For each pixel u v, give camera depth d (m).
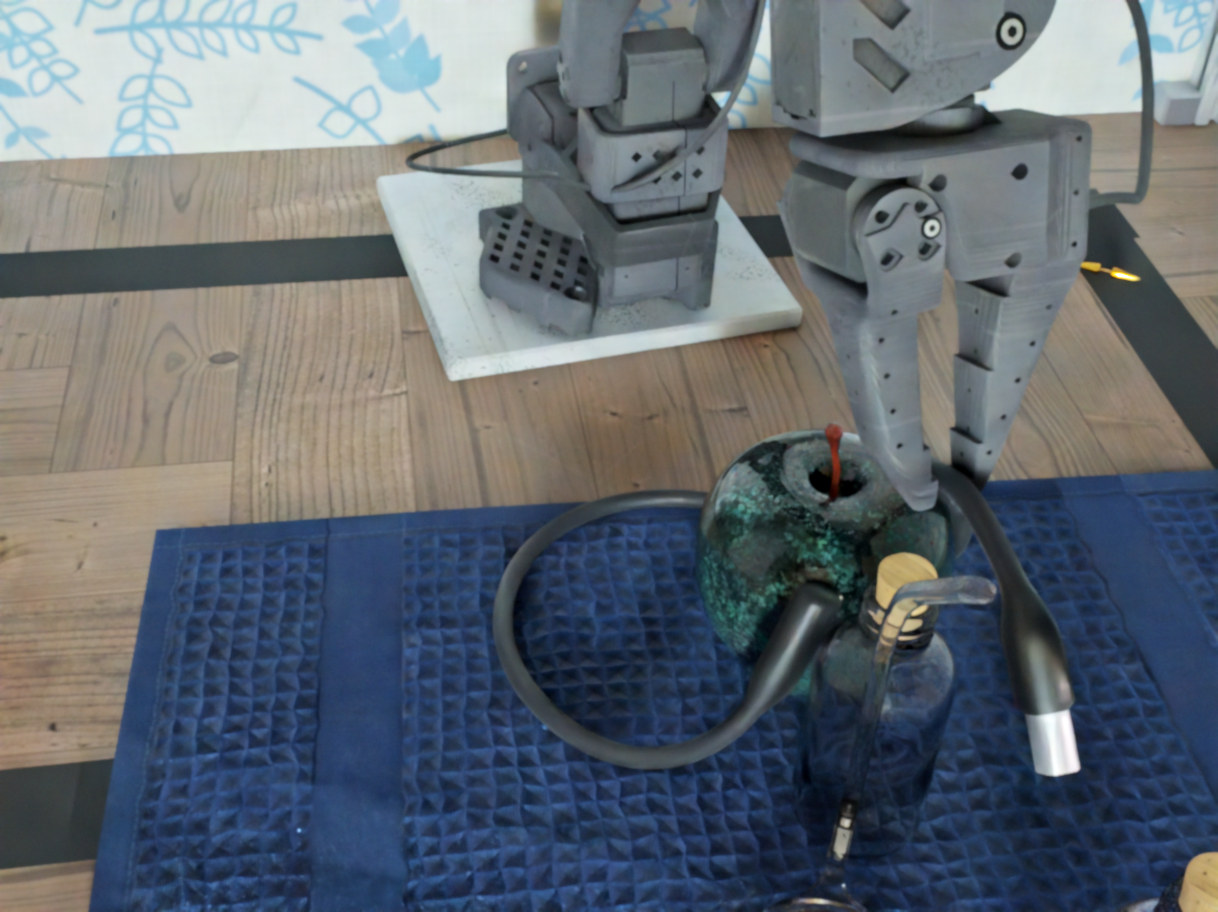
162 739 0.474
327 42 0.736
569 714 0.487
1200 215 0.746
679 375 0.632
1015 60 0.347
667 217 0.585
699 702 0.492
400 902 0.432
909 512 0.445
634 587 0.532
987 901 0.438
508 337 0.631
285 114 0.757
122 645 0.507
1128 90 0.821
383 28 0.736
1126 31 0.797
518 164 0.742
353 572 0.533
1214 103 0.812
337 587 0.527
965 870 0.446
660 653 0.508
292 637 0.509
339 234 0.708
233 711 0.483
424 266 0.670
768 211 0.736
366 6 0.727
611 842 0.450
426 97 0.762
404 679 0.496
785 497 0.446
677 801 0.462
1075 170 0.361
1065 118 0.364
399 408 0.609
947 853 0.450
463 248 0.683
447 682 0.496
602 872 0.442
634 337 0.636
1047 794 0.468
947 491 0.389
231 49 0.731
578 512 0.551
